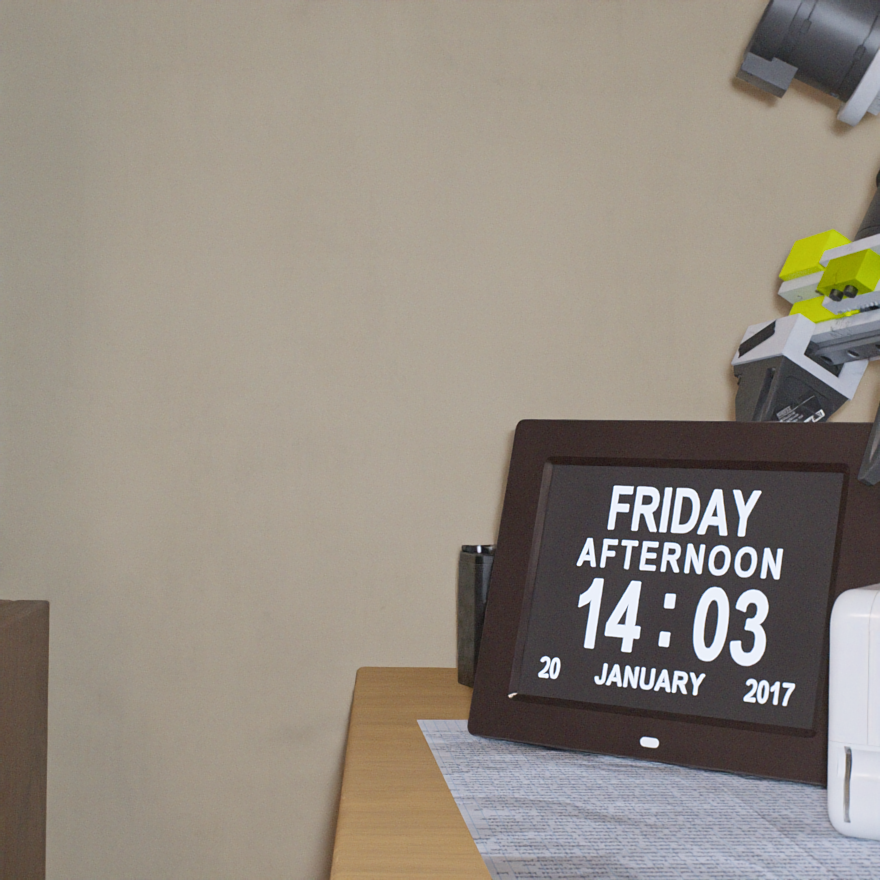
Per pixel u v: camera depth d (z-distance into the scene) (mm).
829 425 706
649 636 733
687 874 540
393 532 1035
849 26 739
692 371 1039
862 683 580
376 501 1034
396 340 1034
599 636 747
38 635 929
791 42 749
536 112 1035
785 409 763
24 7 1028
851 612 583
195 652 1032
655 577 738
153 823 1032
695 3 1037
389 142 1033
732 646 709
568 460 777
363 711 850
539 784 675
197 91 1031
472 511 1036
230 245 1031
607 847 573
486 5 1034
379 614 1035
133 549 1031
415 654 1035
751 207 1039
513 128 1035
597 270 1037
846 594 590
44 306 1029
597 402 1037
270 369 1032
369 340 1034
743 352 797
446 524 1036
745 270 1039
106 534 1031
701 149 1038
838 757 586
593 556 759
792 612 698
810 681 686
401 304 1034
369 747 753
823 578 694
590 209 1037
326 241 1033
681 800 649
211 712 1033
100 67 1029
